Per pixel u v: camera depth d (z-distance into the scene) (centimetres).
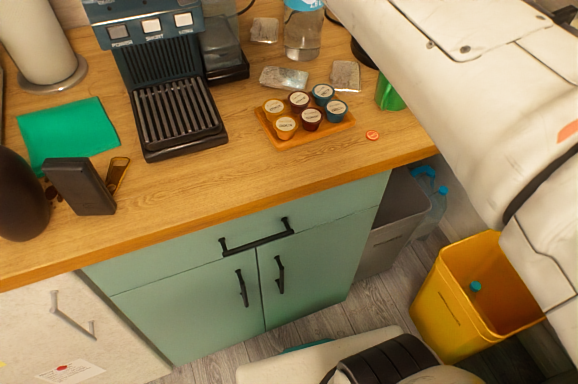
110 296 75.2
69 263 59.2
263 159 70.2
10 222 54.2
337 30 94.5
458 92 16.2
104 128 72.7
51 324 75.3
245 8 95.2
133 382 119.3
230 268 84.9
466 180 16.8
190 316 96.5
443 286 114.4
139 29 54.0
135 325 96.4
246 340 139.3
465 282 150.3
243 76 80.8
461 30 16.9
